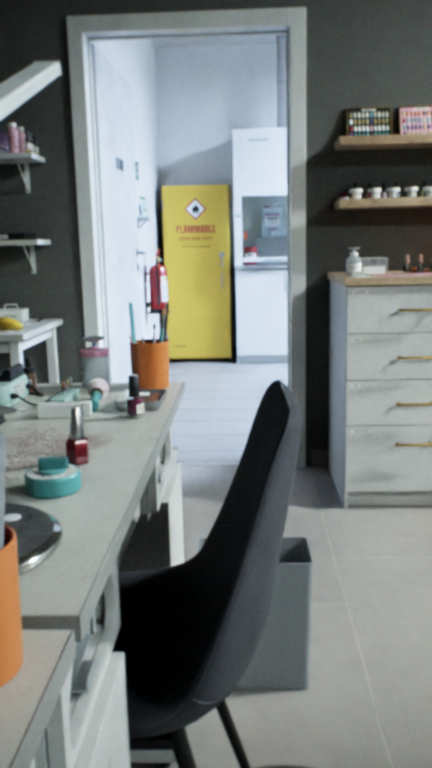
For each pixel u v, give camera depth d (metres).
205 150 6.859
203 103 6.777
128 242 4.145
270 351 6.592
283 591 1.730
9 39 3.233
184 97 6.774
